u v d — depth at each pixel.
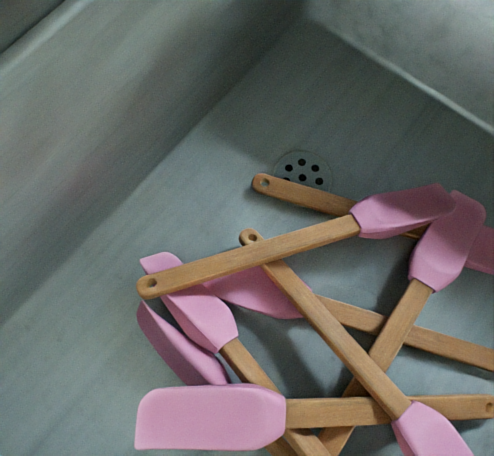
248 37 0.373
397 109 0.412
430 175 0.392
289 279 0.328
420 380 0.337
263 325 0.347
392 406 0.283
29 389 0.328
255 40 0.388
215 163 0.390
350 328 0.348
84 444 0.317
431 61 0.390
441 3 0.339
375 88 0.419
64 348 0.338
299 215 0.377
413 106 0.414
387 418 0.293
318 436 0.295
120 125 0.298
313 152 0.396
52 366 0.333
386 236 0.338
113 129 0.294
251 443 0.259
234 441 0.259
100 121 0.277
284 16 0.406
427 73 0.404
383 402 0.285
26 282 0.327
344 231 0.331
